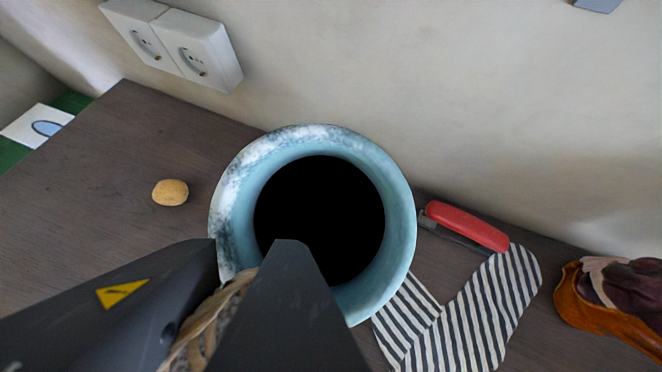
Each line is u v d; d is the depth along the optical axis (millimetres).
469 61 206
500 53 191
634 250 337
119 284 66
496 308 336
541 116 223
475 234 335
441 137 296
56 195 390
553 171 273
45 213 376
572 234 363
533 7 160
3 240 356
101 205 386
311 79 299
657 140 201
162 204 370
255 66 320
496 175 316
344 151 151
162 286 67
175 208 389
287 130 138
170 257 81
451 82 229
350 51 243
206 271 91
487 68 205
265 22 254
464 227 336
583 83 186
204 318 77
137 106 480
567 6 153
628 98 183
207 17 280
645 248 324
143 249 358
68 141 437
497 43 186
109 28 380
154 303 64
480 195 370
